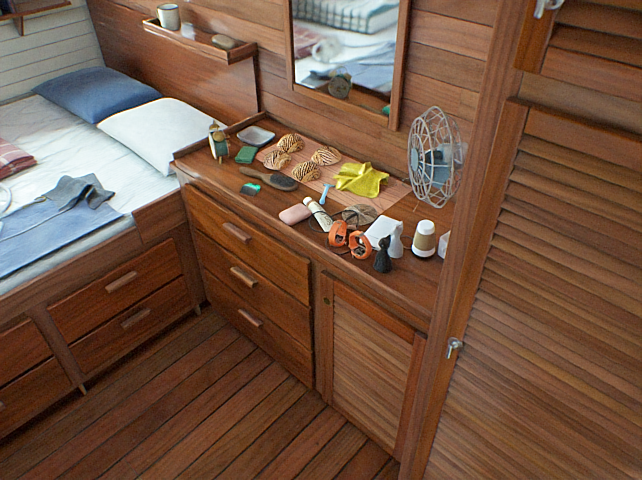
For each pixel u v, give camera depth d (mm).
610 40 541
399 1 1371
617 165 602
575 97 606
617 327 707
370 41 1516
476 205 792
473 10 1261
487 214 760
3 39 2473
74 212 1854
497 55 647
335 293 1466
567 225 684
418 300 1288
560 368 824
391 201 1617
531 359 851
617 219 626
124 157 2167
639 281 646
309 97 1849
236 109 2186
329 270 1464
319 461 1848
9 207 1901
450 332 961
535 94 638
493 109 689
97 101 2349
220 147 1751
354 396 1722
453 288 924
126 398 2067
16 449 1900
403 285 1330
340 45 1606
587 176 633
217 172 1764
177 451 1885
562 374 822
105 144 2258
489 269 825
